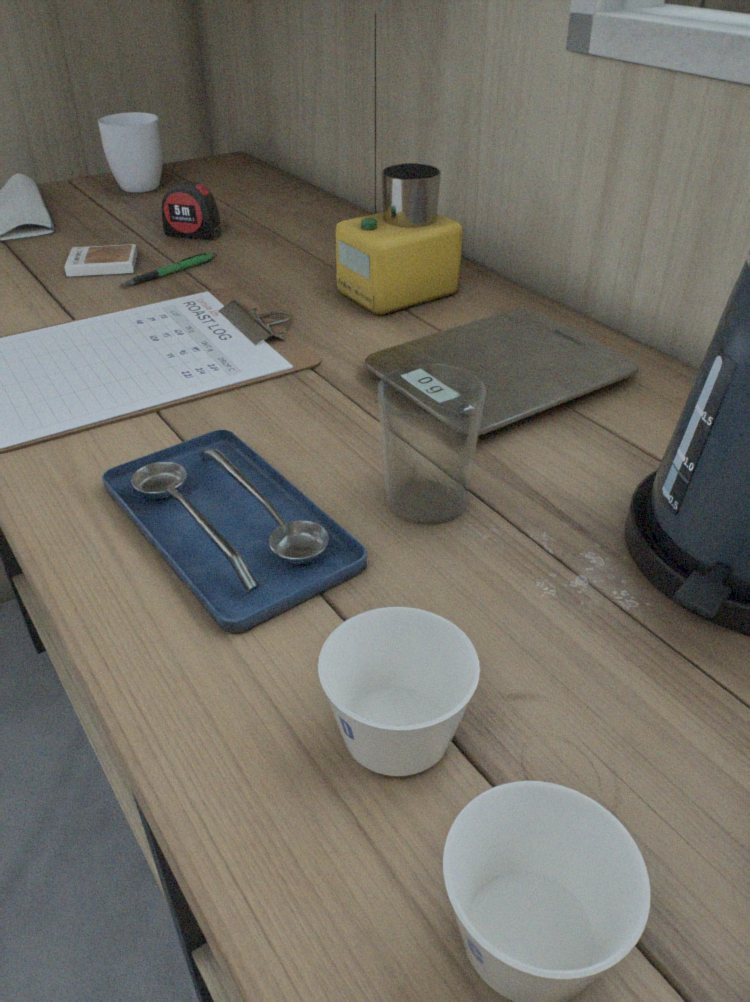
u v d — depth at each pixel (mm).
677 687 487
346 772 440
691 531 526
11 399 747
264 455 683
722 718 469
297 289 960
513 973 311
